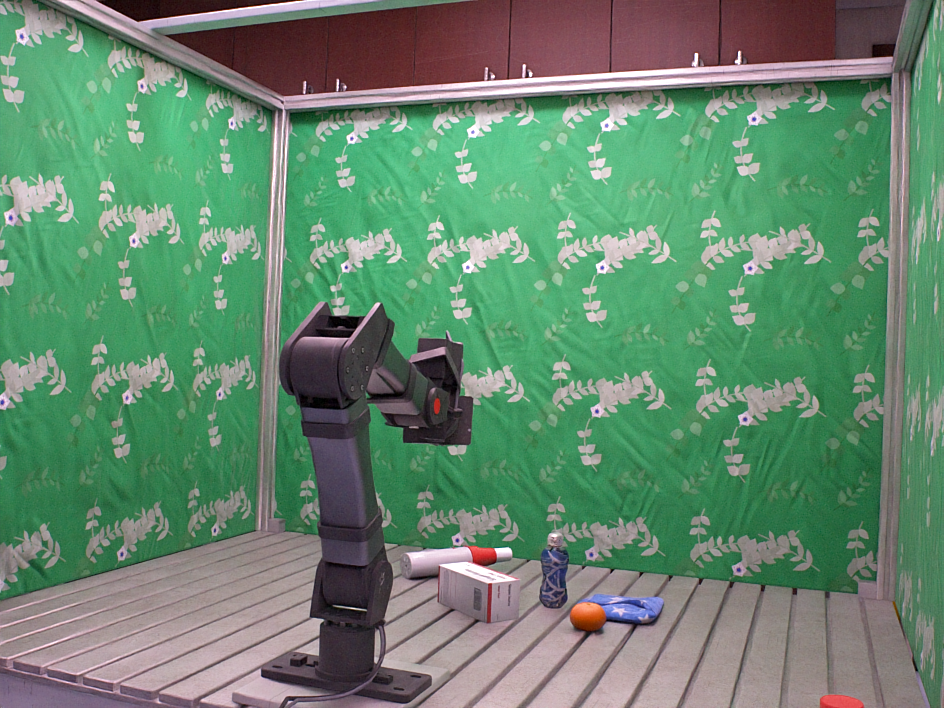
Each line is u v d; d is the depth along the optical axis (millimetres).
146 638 1235
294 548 1870
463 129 1910
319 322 1053
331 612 1080
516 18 2196
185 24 1588
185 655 1174
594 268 1809
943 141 1151
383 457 1955
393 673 1079
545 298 1841
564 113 1837
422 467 1923
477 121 1900
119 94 1587
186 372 1788
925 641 1151
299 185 2041
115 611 1354
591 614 1347
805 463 1665
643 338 1772
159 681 1076
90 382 1548
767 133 1701
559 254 1833
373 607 1055
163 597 1445
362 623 1051
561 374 1826
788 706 1070
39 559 1450
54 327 1469
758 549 1689
